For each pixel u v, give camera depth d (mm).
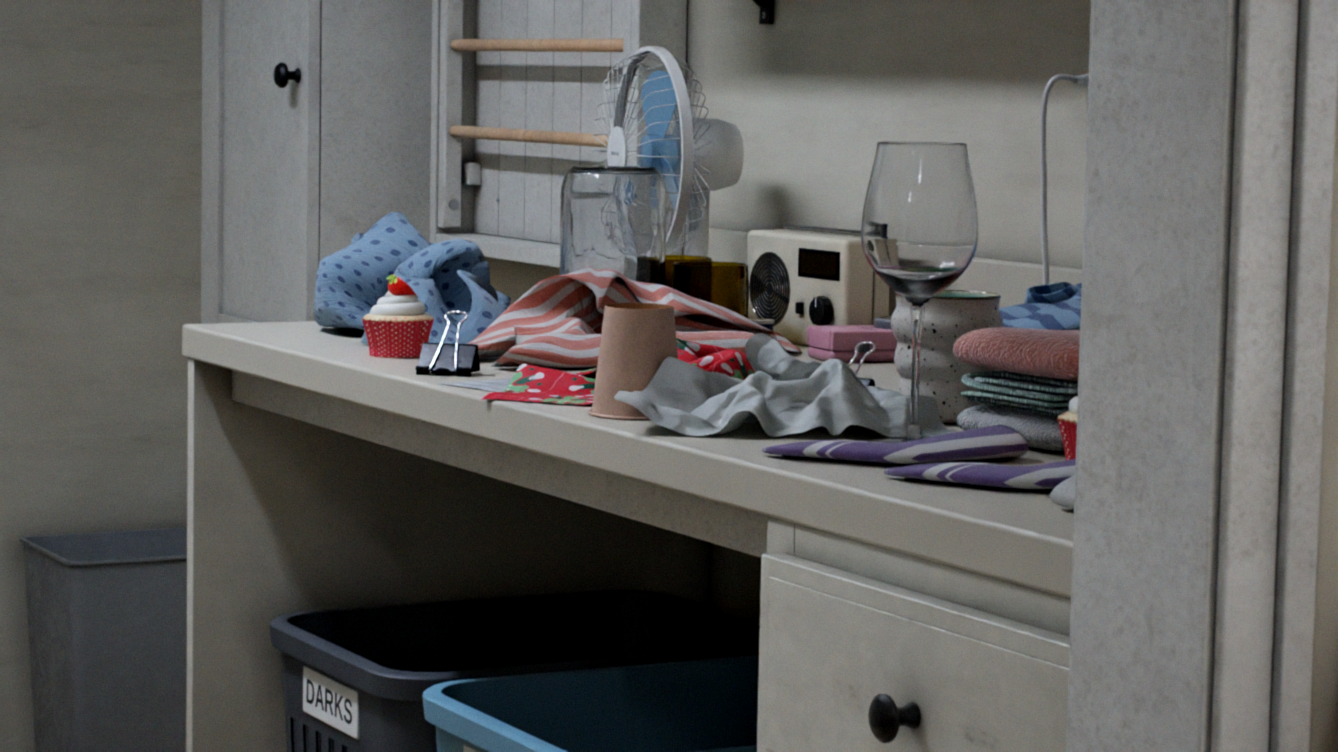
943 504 1988
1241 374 1590
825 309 3078
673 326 2456
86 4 4681
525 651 3425
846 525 2067
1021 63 2984
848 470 2151
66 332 4716
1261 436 1600
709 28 3535
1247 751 1617
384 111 4118
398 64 4121
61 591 4510
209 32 4394
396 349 2917
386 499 3358
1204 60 1593
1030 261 2980
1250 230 1584
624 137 3292
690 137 3220
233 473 3269
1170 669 1634
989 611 1923
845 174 3280
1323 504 1637
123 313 4757
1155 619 1644
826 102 3310
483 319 3006
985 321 2429
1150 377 1642
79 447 4744
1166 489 1632
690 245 3349
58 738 4580
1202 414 1603
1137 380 1652
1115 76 1661
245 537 3283
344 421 2977
